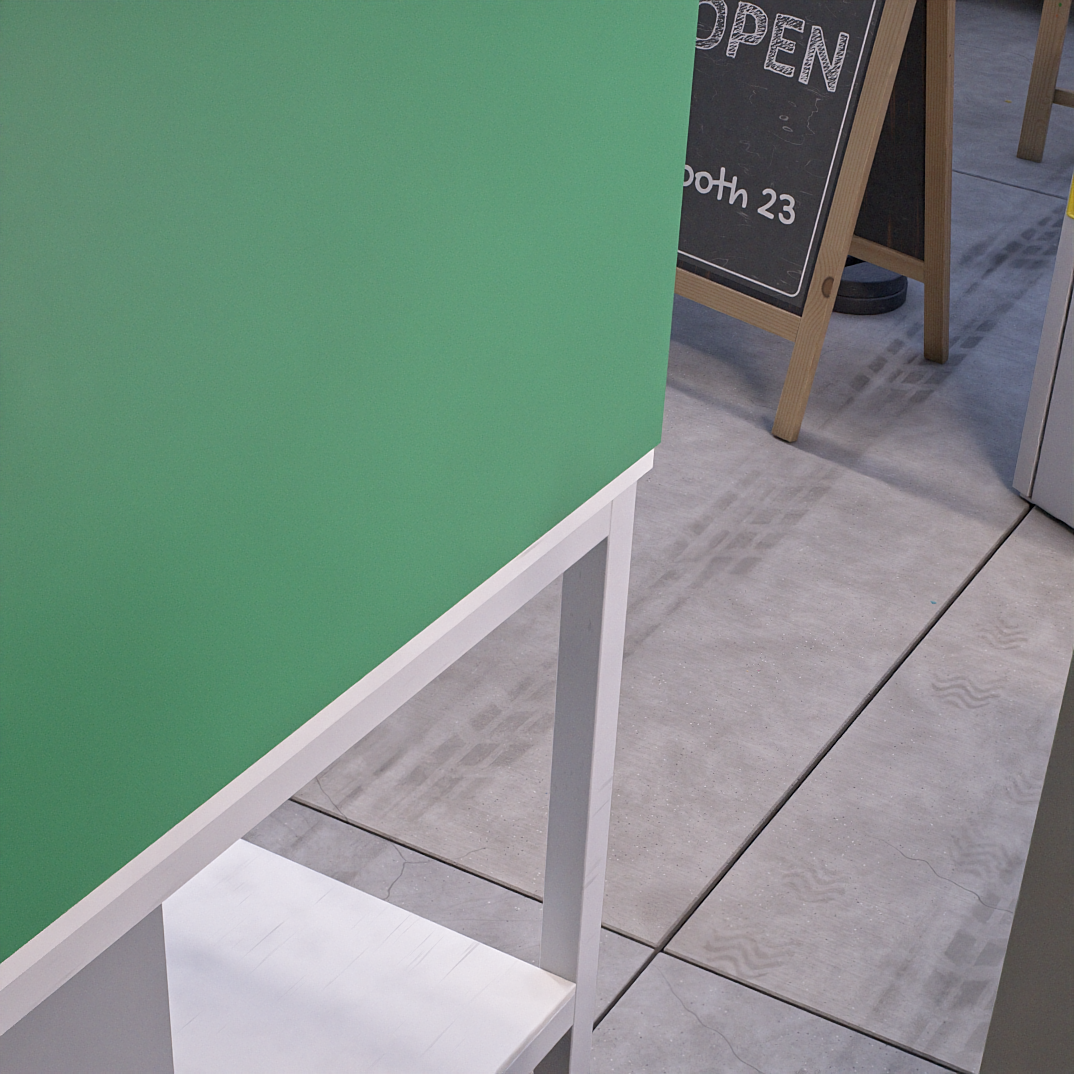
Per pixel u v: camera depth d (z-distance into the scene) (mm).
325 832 2840
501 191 1558
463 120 1480
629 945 2699
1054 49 4969
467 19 1442
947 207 3916
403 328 1502
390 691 1698
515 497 1741
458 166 1494
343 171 1373
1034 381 3616
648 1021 2588
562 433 1778
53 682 1285
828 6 3631
